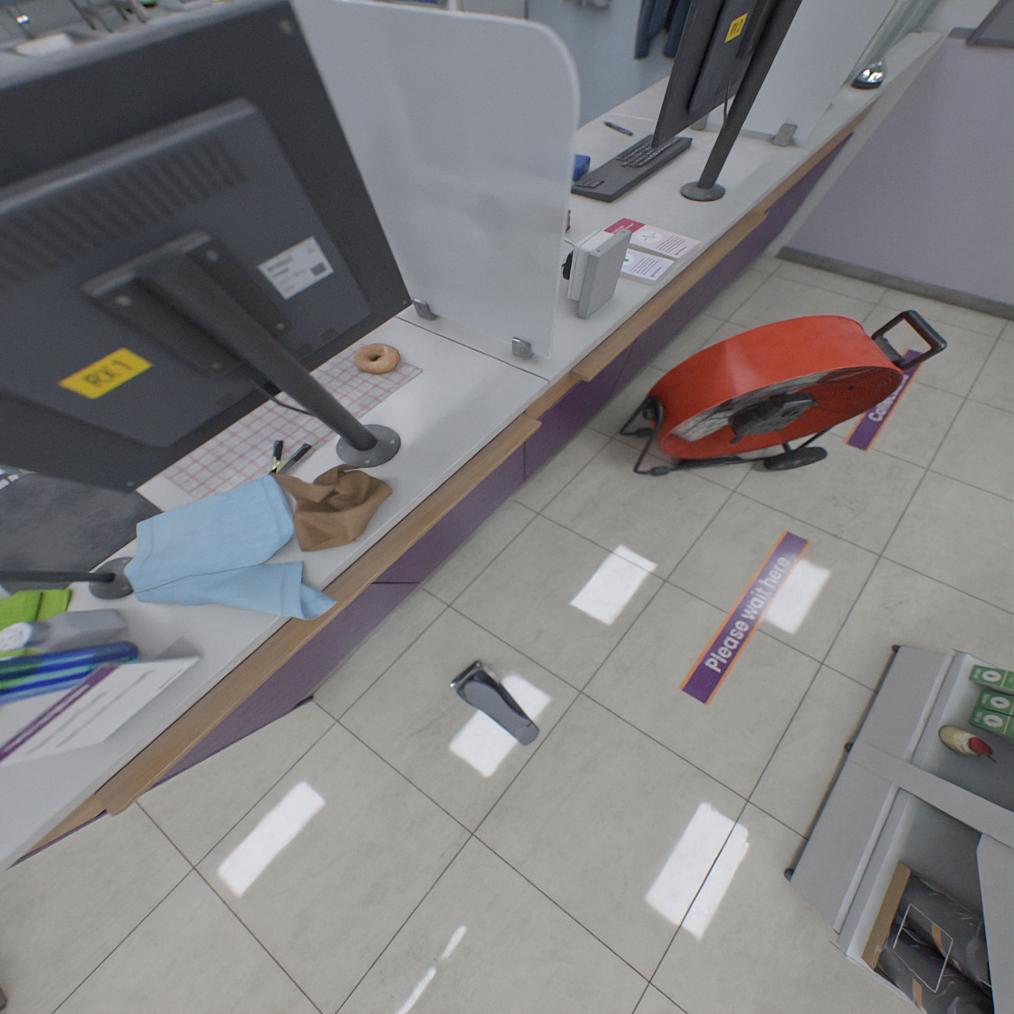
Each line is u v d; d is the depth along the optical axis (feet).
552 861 3.311
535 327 1.889
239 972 3.088
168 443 1.231
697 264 3.280
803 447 4.581
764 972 2.960
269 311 1.132
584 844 3.352
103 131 0.744
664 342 5.205
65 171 0.723
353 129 1.404
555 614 4.253
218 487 1.867
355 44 1.127
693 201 2.828
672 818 3.406
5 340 0.804
